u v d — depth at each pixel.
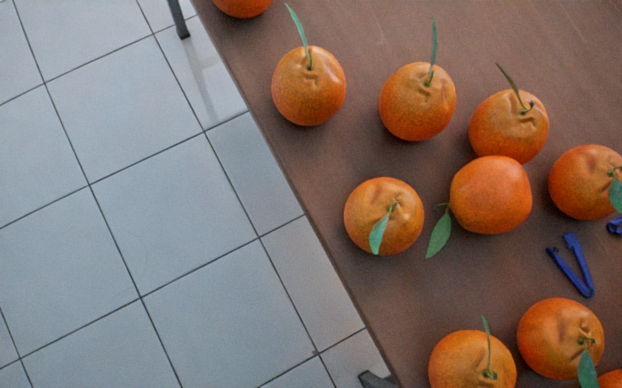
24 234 1.179
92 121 1.247
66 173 1.215
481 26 0.512
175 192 1.215
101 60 1.284
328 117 0.451
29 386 1.103
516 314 0.448
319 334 1.153
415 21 0.510
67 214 1.193
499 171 0.407
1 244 1.171
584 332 0.387
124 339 1.135
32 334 1.129
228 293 1.166
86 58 1.284
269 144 0.479
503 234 0.464
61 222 1.189
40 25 1.301
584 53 0.510
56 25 1.303
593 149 0.426
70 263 1.168
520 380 0.436
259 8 0.475
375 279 0.450
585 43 0.513
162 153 1.236
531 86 0.499
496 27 0.512
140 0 1.327
